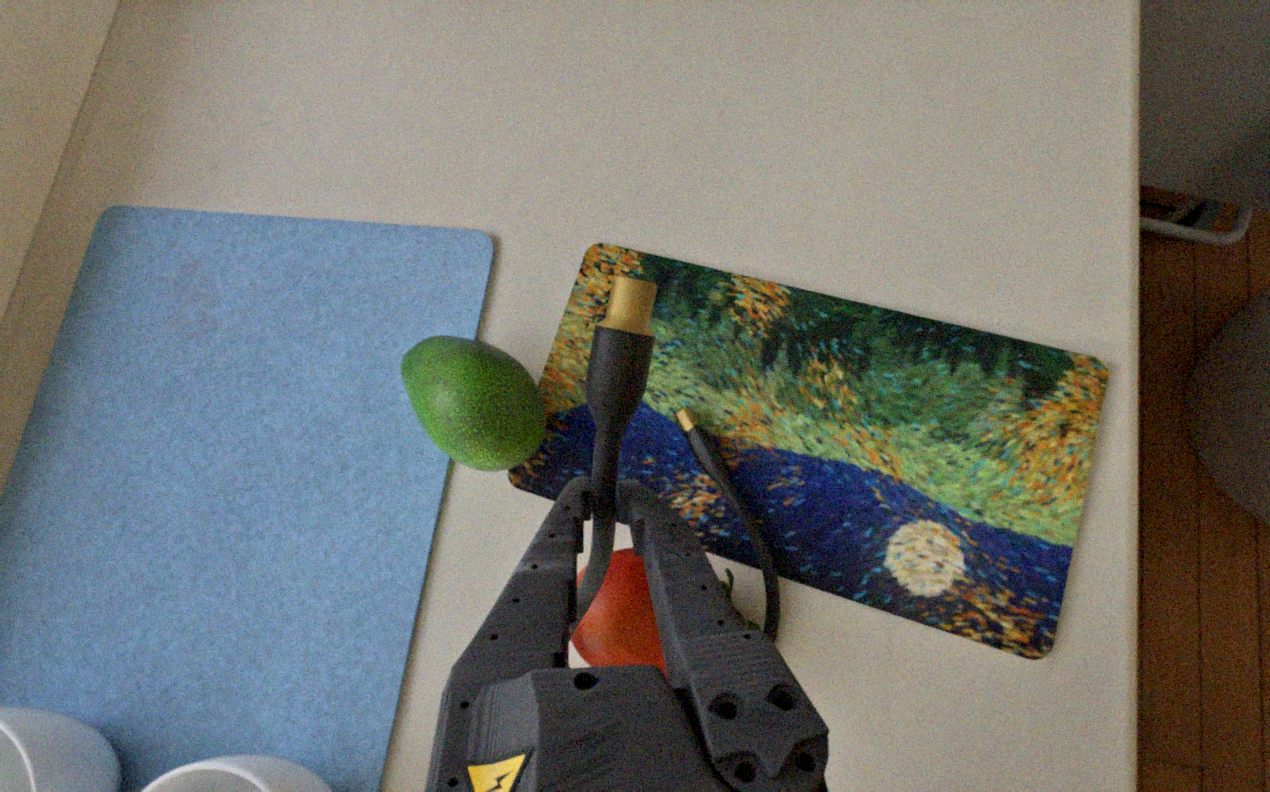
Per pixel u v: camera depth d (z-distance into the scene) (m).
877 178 0.344
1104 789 0.269
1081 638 0.282
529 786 0.098
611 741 0.103
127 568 0.363
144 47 0.455
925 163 0.342
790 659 0.300
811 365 0.325
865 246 0.337
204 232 0.406
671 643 0.138
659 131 0.372
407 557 0.337
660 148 0.370
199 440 0.374
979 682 0.285
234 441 0.370
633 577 0.256
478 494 0.342
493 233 0.375
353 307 0.376
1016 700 0.281
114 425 0.385
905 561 0.298
